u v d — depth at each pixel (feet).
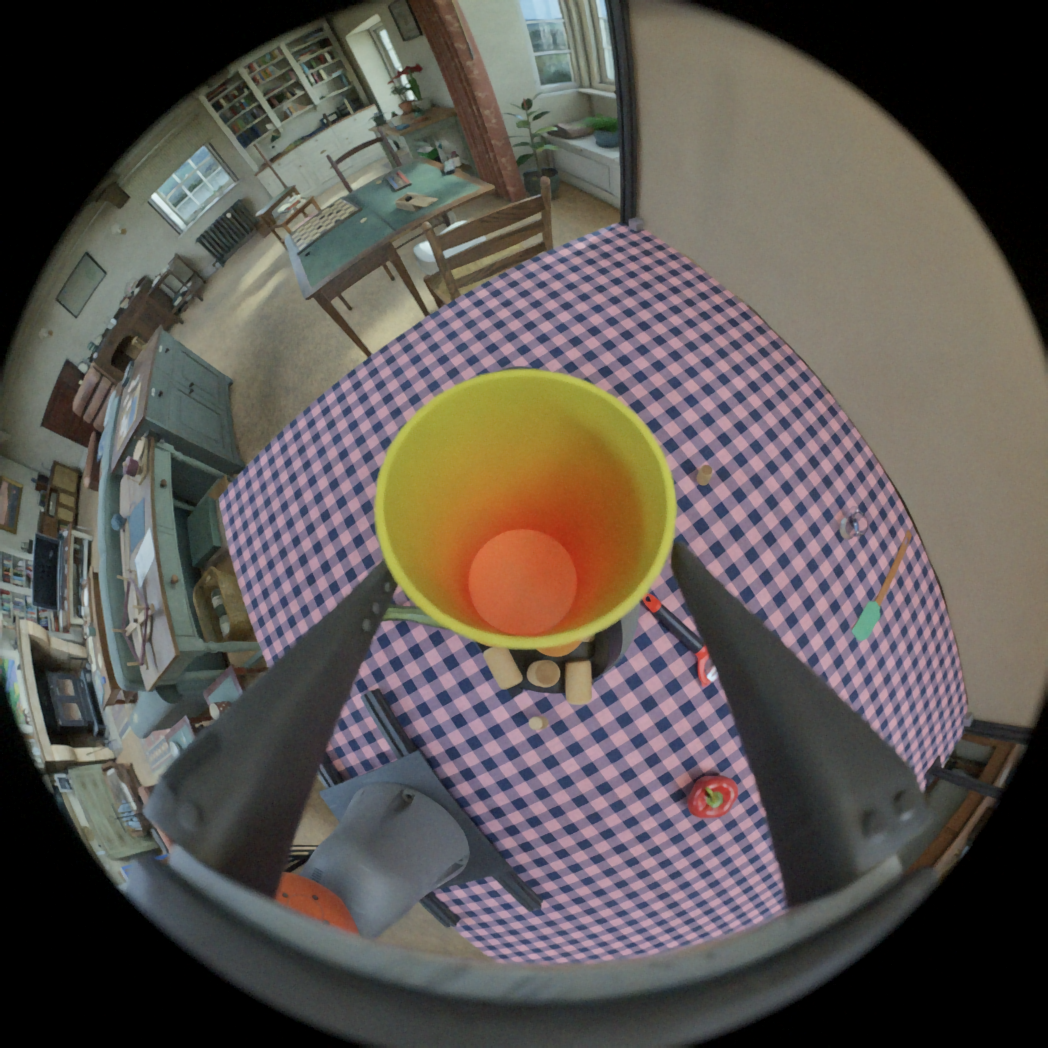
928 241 0.510
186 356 5.150
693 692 1.730
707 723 1.677
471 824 1.628
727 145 1.116
